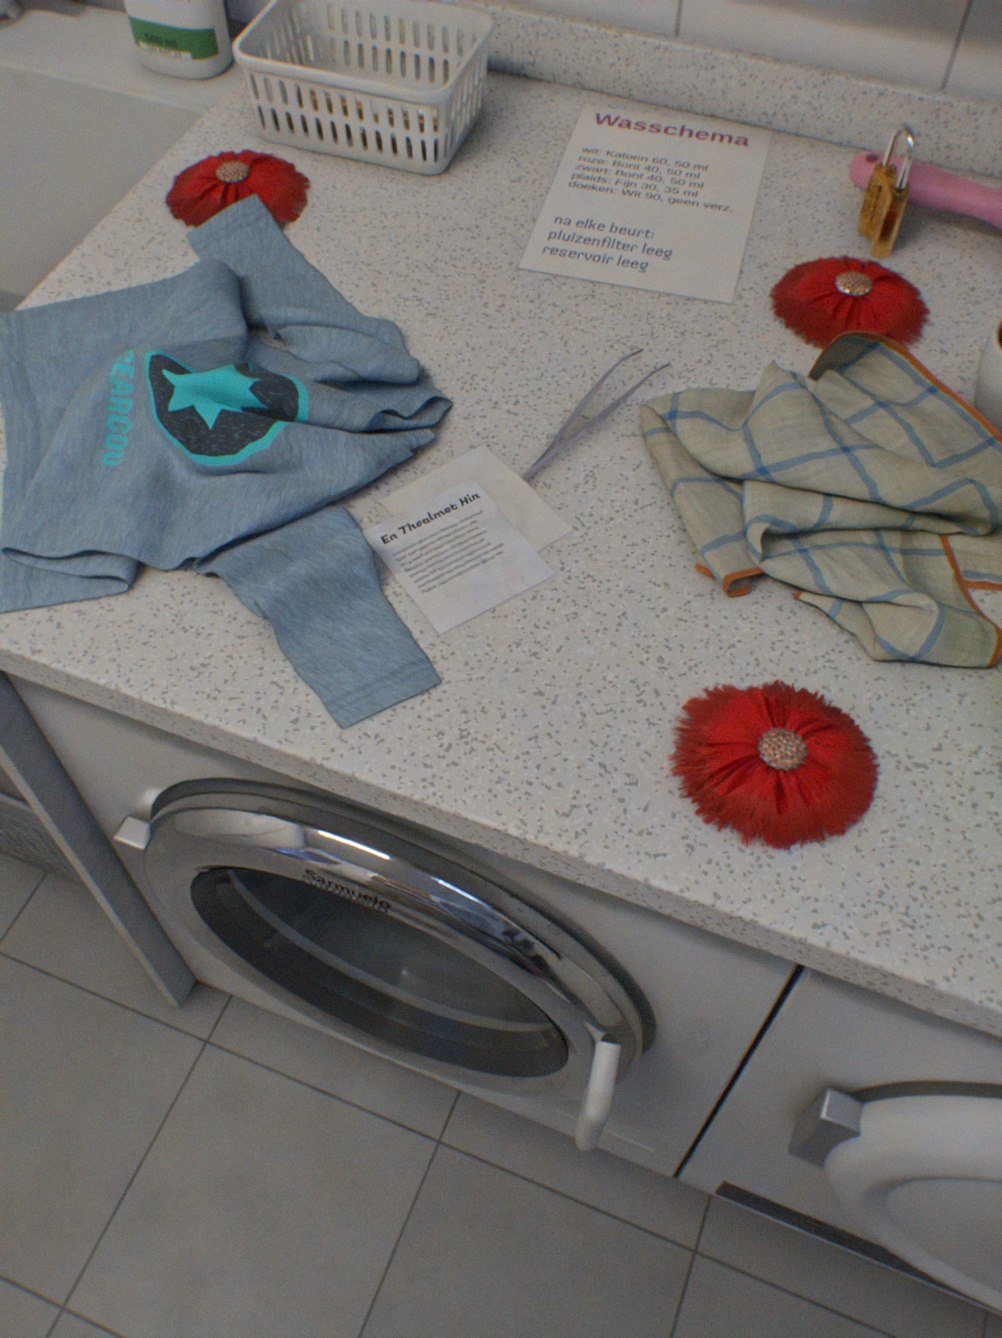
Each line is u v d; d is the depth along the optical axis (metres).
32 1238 1.276
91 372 0.719
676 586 0.657
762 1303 1.239
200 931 1.058
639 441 0.720
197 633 0.639
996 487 0.651
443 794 0.583
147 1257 1.265
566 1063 0.961
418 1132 1.337
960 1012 0.538
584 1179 1.309
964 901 0.551
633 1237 1.275
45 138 1.056
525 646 0.634
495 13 0.920
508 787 0.585
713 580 0.659
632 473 0.705
